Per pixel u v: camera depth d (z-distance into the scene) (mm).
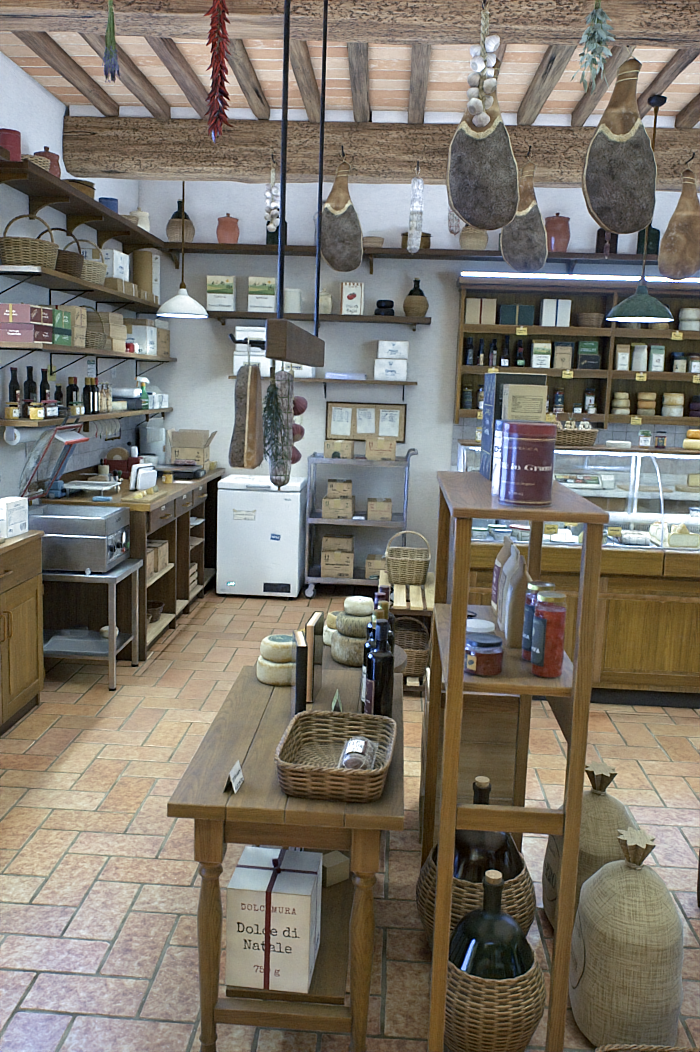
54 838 3210
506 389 2242
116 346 5772
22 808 3422
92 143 5390
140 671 5047
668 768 3986
